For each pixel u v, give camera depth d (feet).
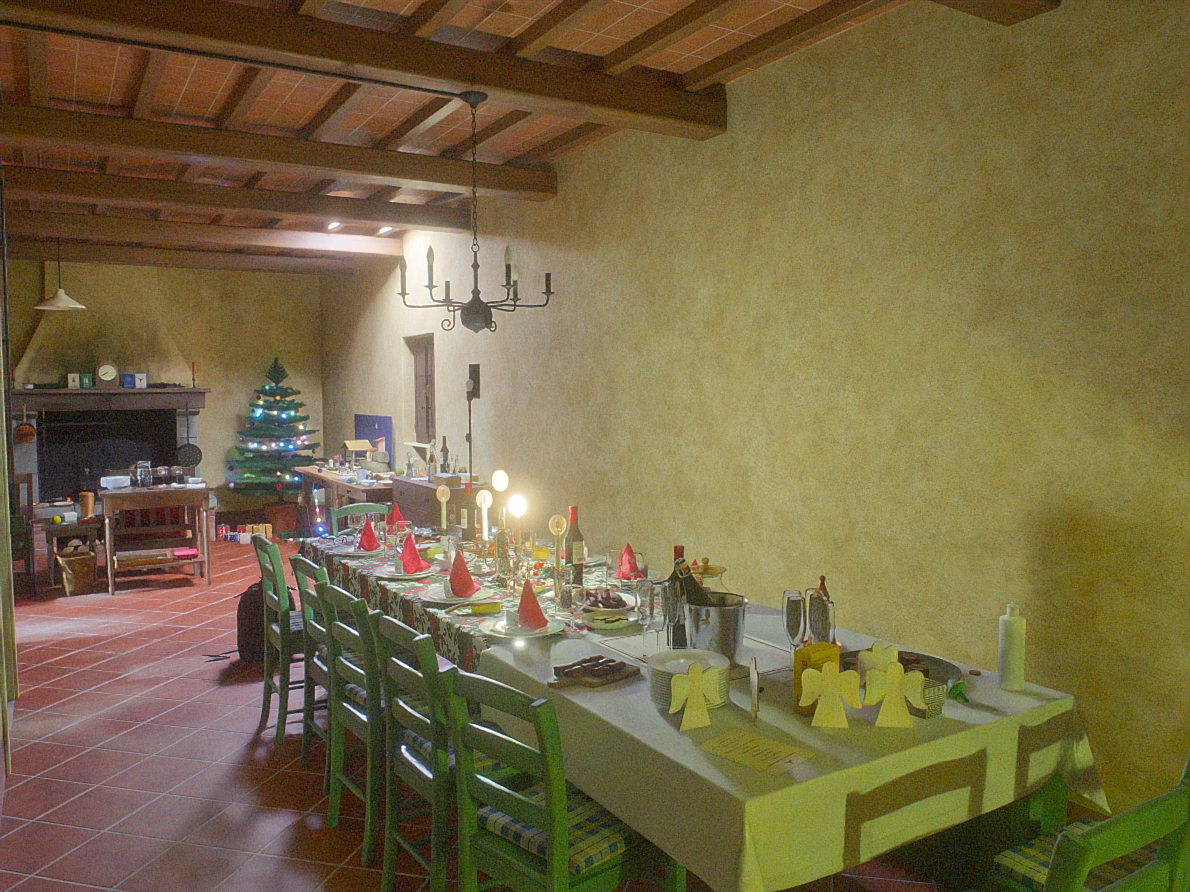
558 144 16.677
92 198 18.065
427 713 9.857
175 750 12.627
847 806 5.987
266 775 11.807
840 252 11.982
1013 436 9.916
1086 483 9.222
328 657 11.159
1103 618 9.114
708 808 5.830
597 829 6.991
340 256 29.837
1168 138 8.395
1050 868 4.349
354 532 16.949
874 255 11.492
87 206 22.401
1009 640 7.438
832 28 11.116
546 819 6.445
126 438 31.175
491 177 17.691
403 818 9.760
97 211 21.889
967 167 10.276
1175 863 4.871
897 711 6.690
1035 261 9.611
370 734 9.501
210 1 10.018
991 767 6.787
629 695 7.468
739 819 5.549
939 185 10.611
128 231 22.688
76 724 13.605
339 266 30.378
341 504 26.097
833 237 12.078
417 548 13.276
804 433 12.684
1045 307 9.535
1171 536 8.518
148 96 13.414
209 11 10.019
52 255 26.047
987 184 10.066
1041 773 7.153
